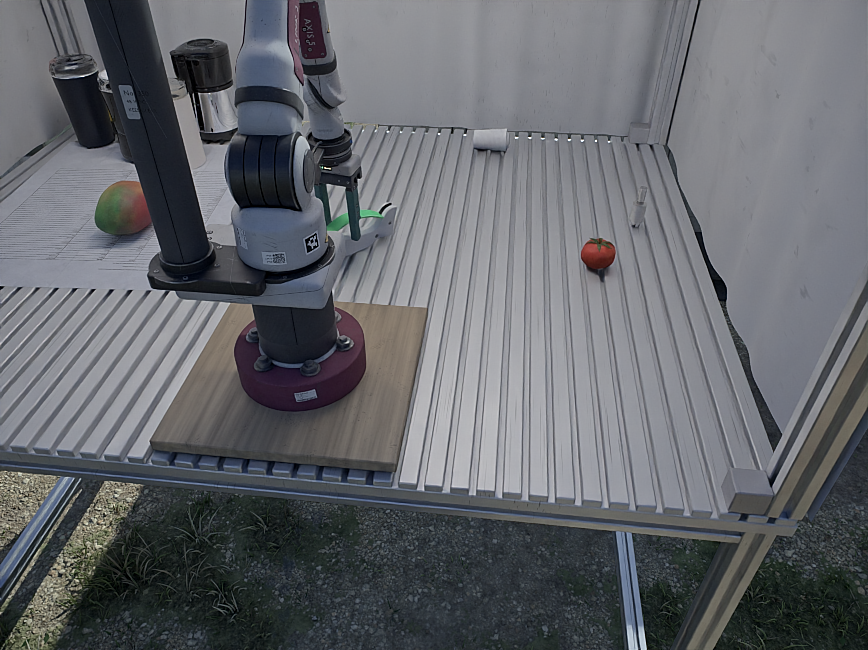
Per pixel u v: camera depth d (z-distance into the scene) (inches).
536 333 38.93
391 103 61.68
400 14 56.82
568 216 49.54
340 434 31.89
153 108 24.82
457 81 59.99
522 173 55.07
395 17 57.01
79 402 34.60
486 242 46.72
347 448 31.21
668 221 48.95
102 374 36.25
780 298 33.39
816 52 31.33
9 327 39.42
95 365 36.81
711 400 35.21
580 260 45.78
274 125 27.02
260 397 33.01
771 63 36.67
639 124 59.46
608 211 51.07
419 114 62.23
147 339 38.54
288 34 27.17
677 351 38.04
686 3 52.35
